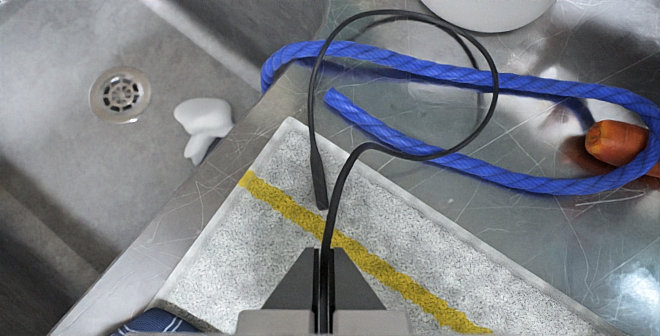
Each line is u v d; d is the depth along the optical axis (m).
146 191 0.517
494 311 0.252
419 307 0.251
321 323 0.169
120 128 0.534
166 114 0.541
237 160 0.273
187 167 0.525
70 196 0.513
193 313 0.247
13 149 0.524
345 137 0.279
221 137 0.536
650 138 0.250
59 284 0.471
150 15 0.573
